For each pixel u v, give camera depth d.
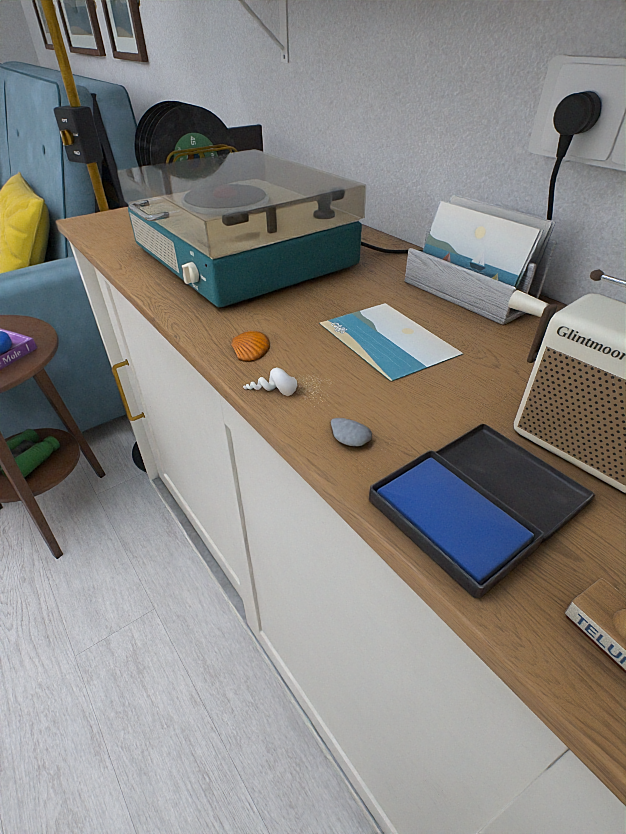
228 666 1.074
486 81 0.617
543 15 0.538
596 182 0.560
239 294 0.631
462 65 0.634
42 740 0.966
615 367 0.344
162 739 0.966
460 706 0.410
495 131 0.633
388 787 0.687
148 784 0.909
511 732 0.346
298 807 0.881
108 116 1.269
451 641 0.365
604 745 0.253
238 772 0.922
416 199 0.781
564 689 0.274
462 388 0.498
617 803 0.282
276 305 0.646
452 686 0.407
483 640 0.298
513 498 0.380
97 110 1.262
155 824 0.864
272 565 0.726
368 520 0.368
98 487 1.489
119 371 1.158
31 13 2.056
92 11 1.504
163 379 0.915
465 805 0.485
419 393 0.492
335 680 0.692
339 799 0.889
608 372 0.349
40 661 1.085
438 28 0.641
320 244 0.668
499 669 0.293
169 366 0.839
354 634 0.553
